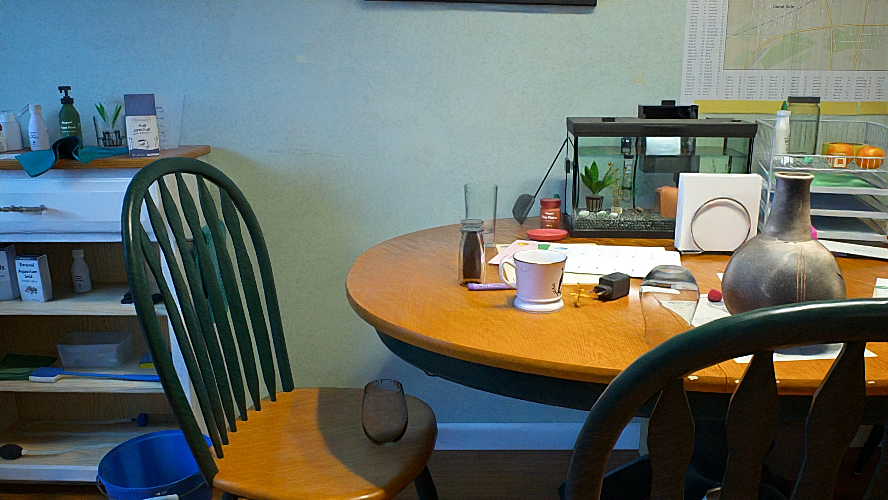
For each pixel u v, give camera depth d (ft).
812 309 1.602
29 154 5.456
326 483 4.004
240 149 6.487
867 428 7.044
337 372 7.030
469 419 7.135
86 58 6.302
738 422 1.809
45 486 6.525
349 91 6.338
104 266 6.718
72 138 5.442
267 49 6.258
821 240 5.174
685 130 5.229
